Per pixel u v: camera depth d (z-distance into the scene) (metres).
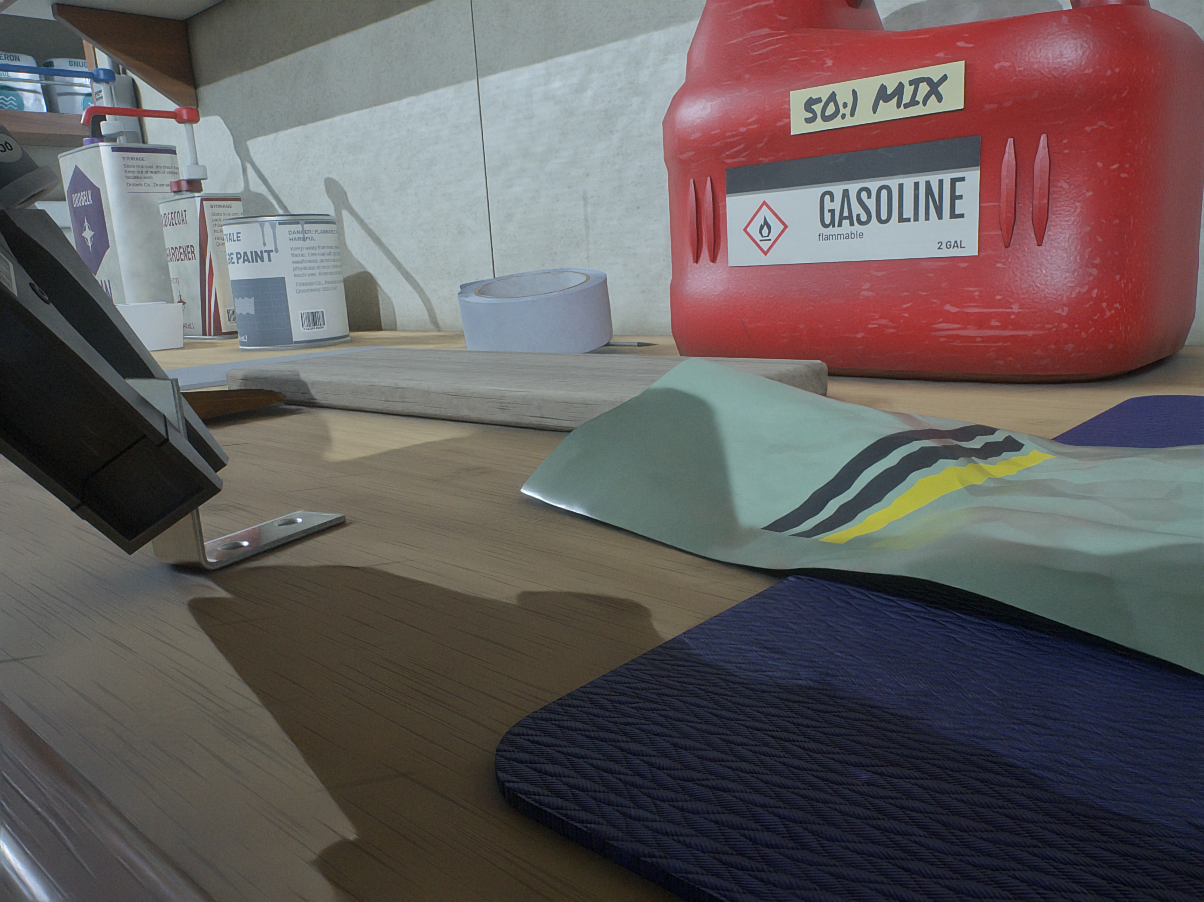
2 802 0.108
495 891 0.112
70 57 2.976
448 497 0.301
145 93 1.430
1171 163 0.426
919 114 0.442
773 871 0.109
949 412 0.391
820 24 0.514
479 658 0.178
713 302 0.547
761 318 0.525
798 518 0.242
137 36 1.257
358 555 0.246
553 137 0.868
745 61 0.517
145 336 1.006
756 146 0.507
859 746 0.134
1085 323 0.422
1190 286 0.471
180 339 1.028
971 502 0.244
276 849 0.123
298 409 0.514
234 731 0.156
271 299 0.903
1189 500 0.226
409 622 0.198
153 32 1.271
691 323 0.564
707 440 0.281
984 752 0.131
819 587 0.196
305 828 0.127
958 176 0.440
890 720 0.141
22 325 0.202
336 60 1.078
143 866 0.095
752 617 0.183
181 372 0.721
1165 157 0.420
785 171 0.501
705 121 0.527
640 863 0.113
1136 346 0.430
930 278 0.455
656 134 0.787
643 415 0.299
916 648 0.165
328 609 0.209
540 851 0.119
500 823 0.126
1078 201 0.415
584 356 0.521
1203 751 0.128
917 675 0.155
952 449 0.267
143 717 0.163
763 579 0.210
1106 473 0.249
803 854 0.111
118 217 1.188
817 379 0.434
